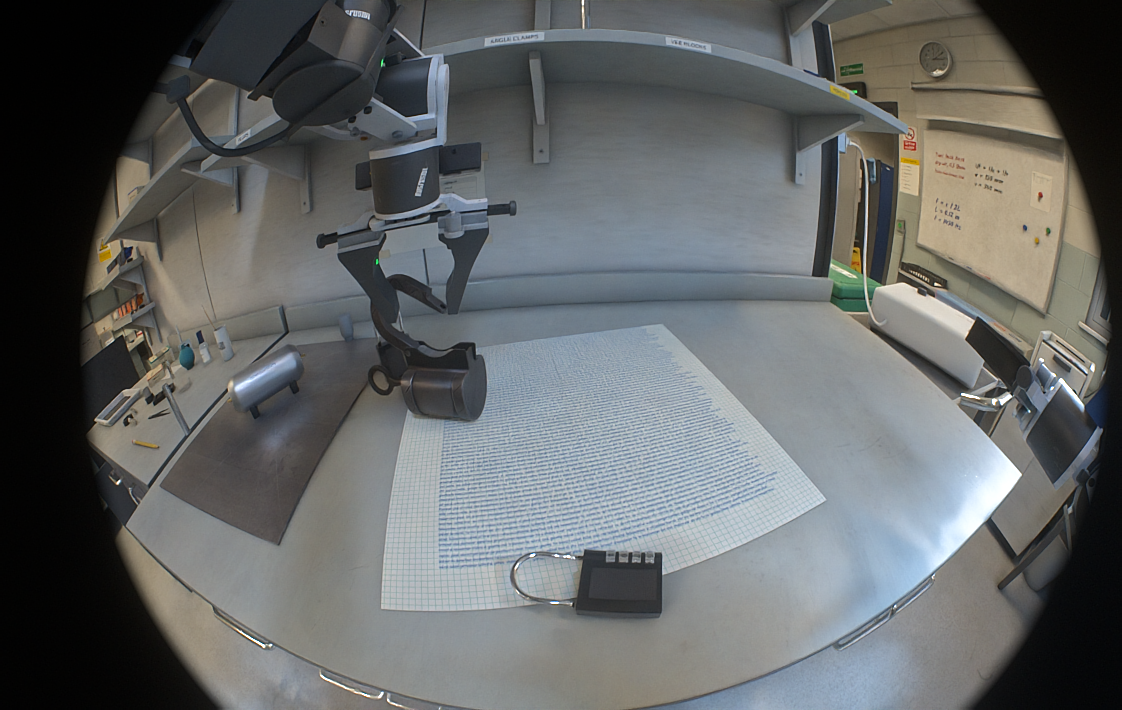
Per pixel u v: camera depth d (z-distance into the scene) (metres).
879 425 0.309
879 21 0.973
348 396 0.368
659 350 0.471
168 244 0.373
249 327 0.540
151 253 0.351
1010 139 0.527
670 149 0.527
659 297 0.629
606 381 0.409
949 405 0.316
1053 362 0.447
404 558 0.199
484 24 0.377
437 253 0.572
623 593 0.178
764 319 0.567
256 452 0.254
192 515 0.145
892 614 0.180
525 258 0.597
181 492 0.157
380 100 0.141
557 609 0.180
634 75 0.403
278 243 0.494
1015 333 0.836
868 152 2.999
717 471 0.283
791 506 0.239
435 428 0.332
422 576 0.188
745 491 0.260
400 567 0.191
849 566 0.175
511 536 0.230
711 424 0.338
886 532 0.190
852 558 0.181
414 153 0.195
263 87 0.071
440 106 0.187
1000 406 0.255
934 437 0.271
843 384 0.387
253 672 0.325
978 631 0.336
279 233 0.485
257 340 0.537
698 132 0.513
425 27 0.357
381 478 0.266
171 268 0.408
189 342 0.466
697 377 0.413
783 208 0.587
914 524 0.185
